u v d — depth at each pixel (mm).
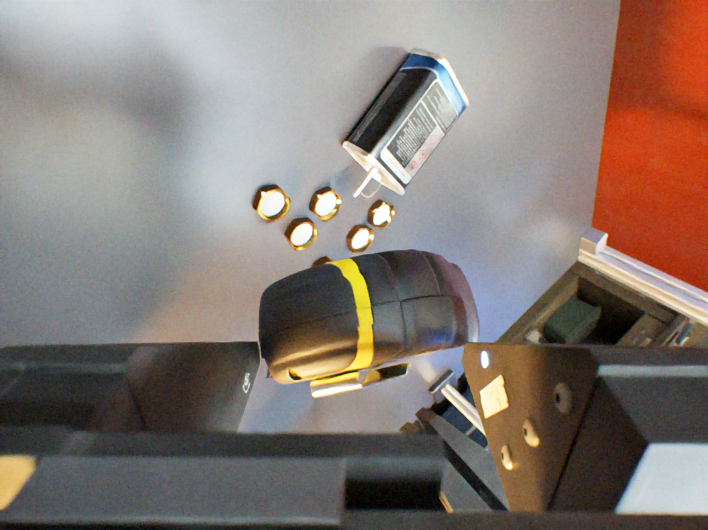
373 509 58
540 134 573
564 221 766
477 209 574
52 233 280
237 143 325
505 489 116
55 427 58
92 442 55
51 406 65
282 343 137
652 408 65
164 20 258
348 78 354
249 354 151
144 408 78
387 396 695
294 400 542
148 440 56
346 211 430
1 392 68
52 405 65
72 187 273
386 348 128
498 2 411
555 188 680
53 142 256
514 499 110
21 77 232
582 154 676
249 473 51
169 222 324
